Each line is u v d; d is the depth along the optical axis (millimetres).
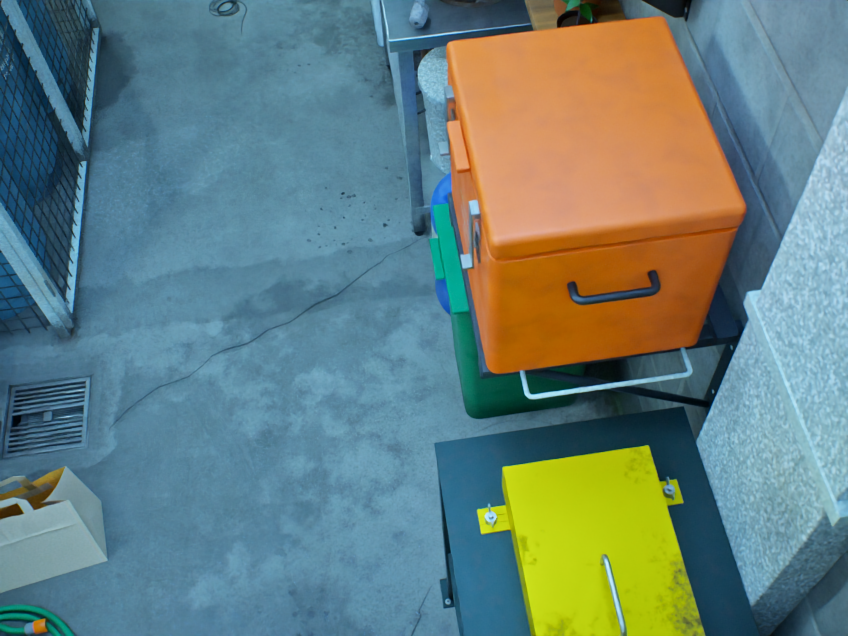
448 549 2035
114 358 2753
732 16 1487
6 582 2347
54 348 2779
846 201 1027
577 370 2445
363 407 2639
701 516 1597
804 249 1145
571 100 1413
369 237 2983
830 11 1183
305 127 3267
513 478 1565
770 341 1287
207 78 3422
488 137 1375
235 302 2855
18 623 2324
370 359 2727
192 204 3081
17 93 2814
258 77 3417
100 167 3186
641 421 1702
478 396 2485
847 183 1019
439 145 1574
